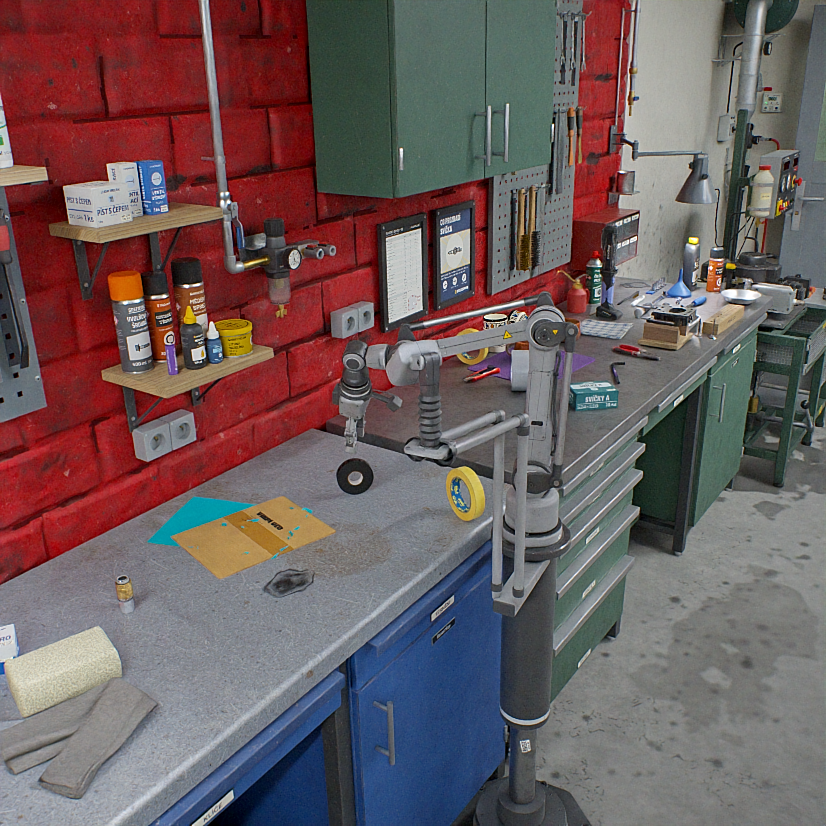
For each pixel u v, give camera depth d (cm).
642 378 270.2
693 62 425.3
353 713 165.5
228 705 137.1
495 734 220.9
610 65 351.8
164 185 171.5
